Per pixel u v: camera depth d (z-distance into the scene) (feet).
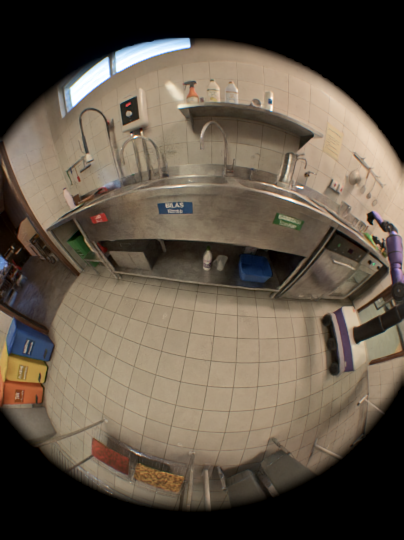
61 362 1.741
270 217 1.408
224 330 2.811
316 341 2.094
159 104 0.837
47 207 1.907
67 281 4.123
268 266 3.026
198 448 0.781
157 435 1.017
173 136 1.677
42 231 2.003
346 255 1.232
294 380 1.608
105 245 3.829
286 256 2.788
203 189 1.284
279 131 0.986
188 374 2.154
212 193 1.308
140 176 2.569
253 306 3.174
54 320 2.700
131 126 1.181
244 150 1.743
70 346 2.222
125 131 1.279
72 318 2.902
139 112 0.876
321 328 2.294
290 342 2.321
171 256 3.935
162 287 3.762
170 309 3.264
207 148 1.898
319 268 1.823
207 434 1.082
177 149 1.987
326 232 1.206
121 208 1.673
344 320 1.539
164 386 1.950
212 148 1.879
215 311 3.171
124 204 1.607
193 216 1.687
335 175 1.016
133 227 2.006
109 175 2.518
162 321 3.036
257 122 1.005
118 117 0.925
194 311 3.203
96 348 2.385
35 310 2.777
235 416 1.354
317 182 1.553
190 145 1.876
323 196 1.721
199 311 3.196
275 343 2.401
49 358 1.589
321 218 1.030
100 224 1.995
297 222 1.302
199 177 2.247
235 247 4.127
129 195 1.429
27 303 2.940
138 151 1.986
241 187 1.185
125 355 2.382
